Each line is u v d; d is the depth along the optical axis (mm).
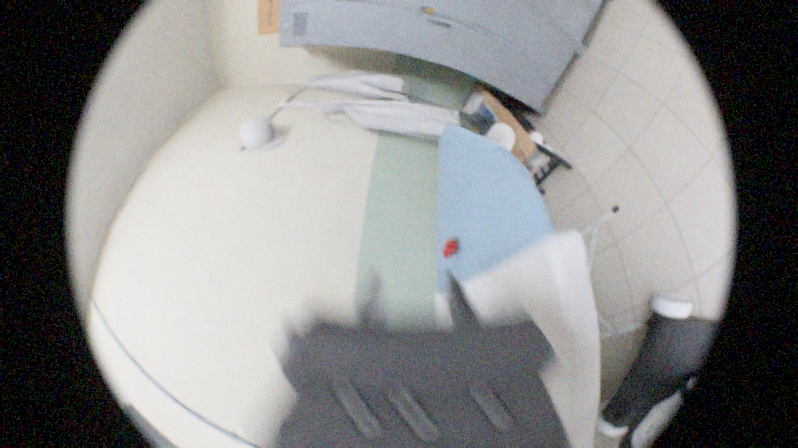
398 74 1180
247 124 592
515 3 374
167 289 265
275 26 508
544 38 490
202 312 303
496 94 1121
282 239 513
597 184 597
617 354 278
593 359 85
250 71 939
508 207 261
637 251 345
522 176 237
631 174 386
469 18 522
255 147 661
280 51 877
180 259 340
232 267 414
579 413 54
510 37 559
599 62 380
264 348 334
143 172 367
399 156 850
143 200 322
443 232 496
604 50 301
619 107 372
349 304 470
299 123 838
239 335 324
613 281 445
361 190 689
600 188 578
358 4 478
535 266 188
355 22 566
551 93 841
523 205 229
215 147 623
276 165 656
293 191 614
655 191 258
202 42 427
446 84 1232
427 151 929
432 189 782
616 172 473
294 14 453
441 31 610
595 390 62
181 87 496
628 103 308
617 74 301
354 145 822
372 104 966
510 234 249
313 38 608
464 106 1327
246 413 194
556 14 326
